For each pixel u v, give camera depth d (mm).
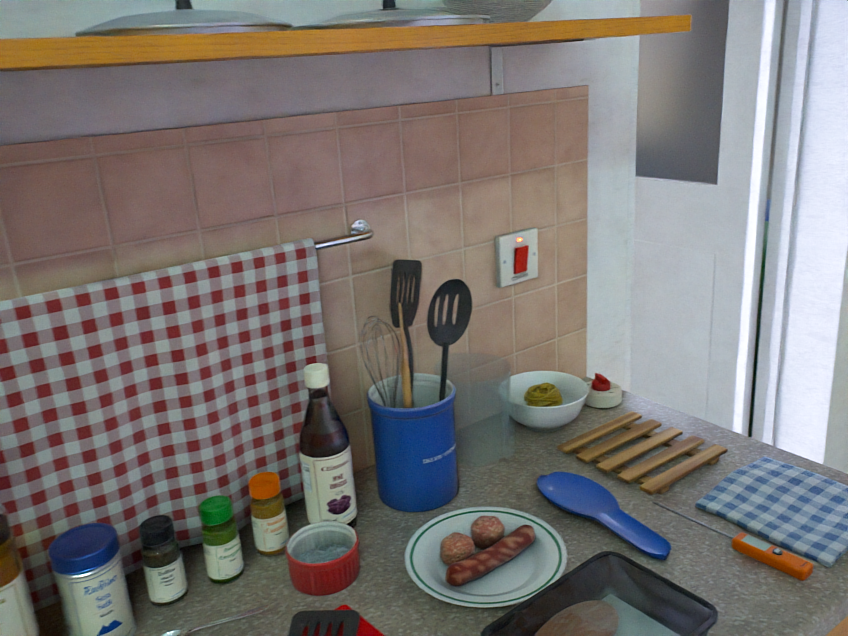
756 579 911
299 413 1059
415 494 1071
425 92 1133
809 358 2193
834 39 1943
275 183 1013
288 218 1035
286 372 1033
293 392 1046
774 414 2315
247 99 974
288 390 1041
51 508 882
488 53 1187
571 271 1399
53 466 875
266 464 1044
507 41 897
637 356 2630
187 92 928
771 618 850
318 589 922
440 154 1164
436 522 1025
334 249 1088
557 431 1286
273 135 996
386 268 1150
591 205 1404
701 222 2311
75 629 847
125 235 913
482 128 1202
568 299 1411
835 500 1043
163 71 906
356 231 1098
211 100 947
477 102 1185
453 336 1039
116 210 901
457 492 1120
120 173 894
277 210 1023
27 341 829
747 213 2186
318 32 754
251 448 1025
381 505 1105
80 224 881
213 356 958
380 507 1101
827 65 1970
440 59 1136
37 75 831
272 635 869
